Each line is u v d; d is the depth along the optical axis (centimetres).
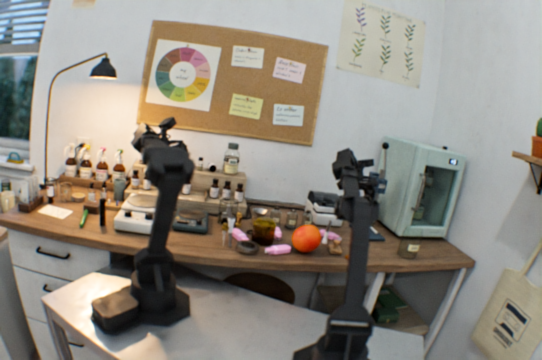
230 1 139.7
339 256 113.7
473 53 134.3
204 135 153.0
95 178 139.5
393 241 134.5
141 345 64.8
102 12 130.1
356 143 165.6
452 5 147.8
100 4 128.8
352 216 75.2
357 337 62.8
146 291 75.1
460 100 145.8
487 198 122.1
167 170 64.2
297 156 162.4
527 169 99.7
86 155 135.1
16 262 91.4
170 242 103.1
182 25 137.9
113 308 68.1
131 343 64.4
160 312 77.0
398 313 142.6
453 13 147.8
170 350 65.9
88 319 67.5
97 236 94.9
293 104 154.9
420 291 158.7
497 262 109.0
